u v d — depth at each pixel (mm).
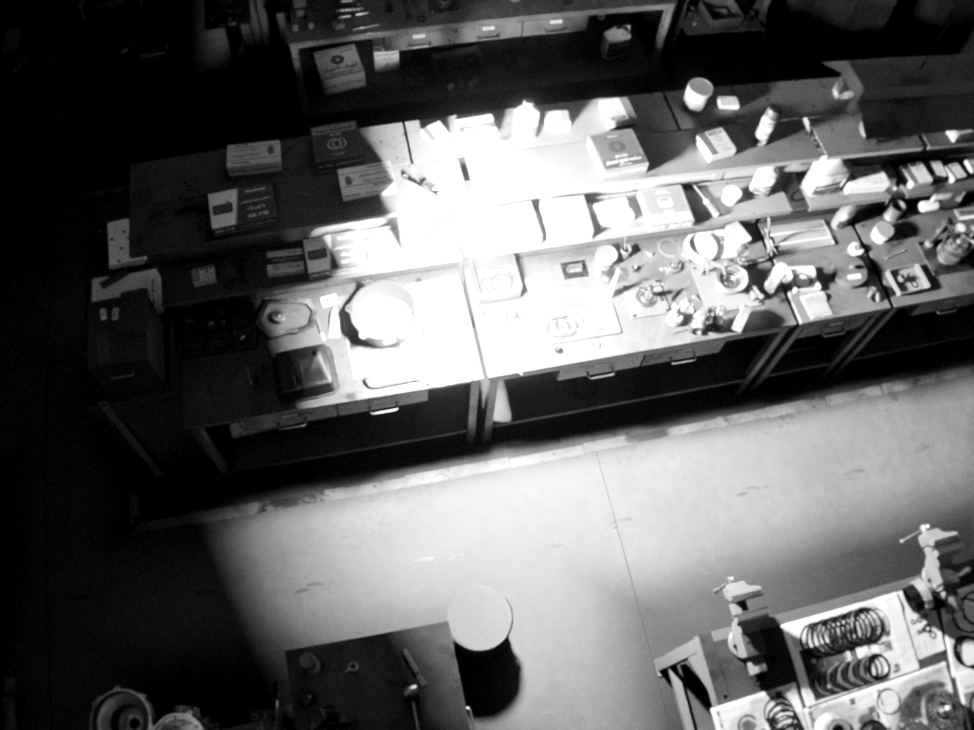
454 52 5763
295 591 4297
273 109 5724
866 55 6198
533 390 4643
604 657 4213
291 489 4549
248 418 3822
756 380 4800
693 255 4252
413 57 5772
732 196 3861
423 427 4515
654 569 4434
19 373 4781
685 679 3968
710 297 4177
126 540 4367
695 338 4079
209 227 3317
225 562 4346
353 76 5489
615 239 4282
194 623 4191
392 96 5592
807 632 3471
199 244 3289
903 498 4669
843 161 3784
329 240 3658
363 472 4613
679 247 4322
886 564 4485
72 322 4954
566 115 3616
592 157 3547
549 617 4297
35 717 3915
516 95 5939
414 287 4135
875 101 1752
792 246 4360
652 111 3707
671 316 4078
